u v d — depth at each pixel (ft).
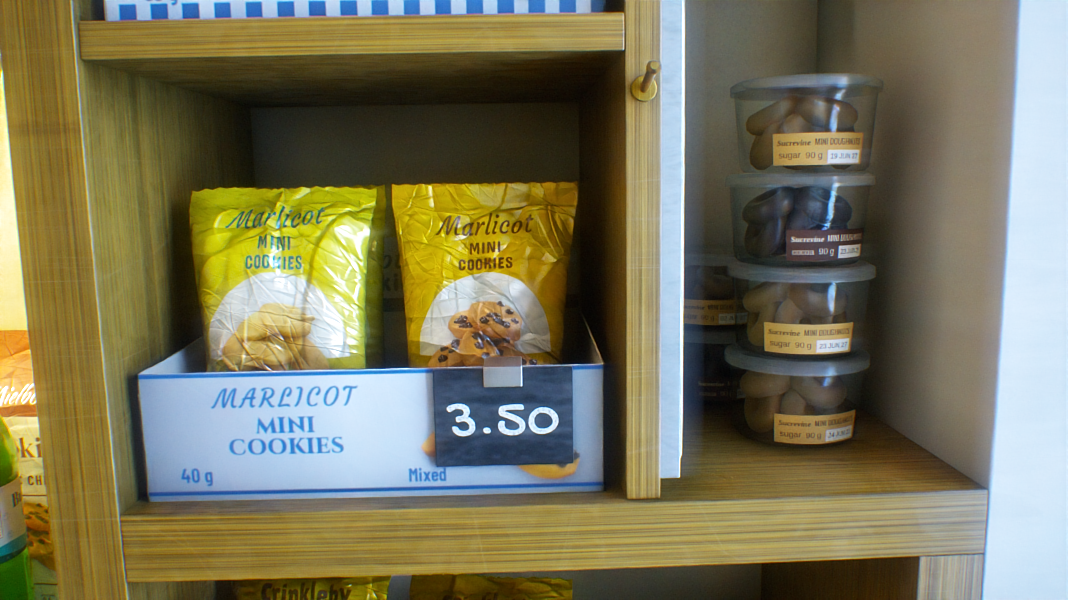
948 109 1.690
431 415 1.578
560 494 1.597
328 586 1.951
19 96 1.405
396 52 1.431
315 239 1.688
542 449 1.579
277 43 1.421
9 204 2.386
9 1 1.382
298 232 1.699
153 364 1.686
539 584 1.973
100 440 1.496
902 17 1.876
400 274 2.190
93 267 1.452
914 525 1.577
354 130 2.392
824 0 2.335
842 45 2.219
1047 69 1.462
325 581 1.959
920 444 1.841
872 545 1.580
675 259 1.518
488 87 1.976
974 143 1.597
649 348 1.522
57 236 1.441
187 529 1.526
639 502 1.552
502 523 1.546
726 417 2.088
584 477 1.605
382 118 2.390
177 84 1.785
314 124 2.386
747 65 2.406
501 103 2.397
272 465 1.584
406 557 1.549
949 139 1.689
